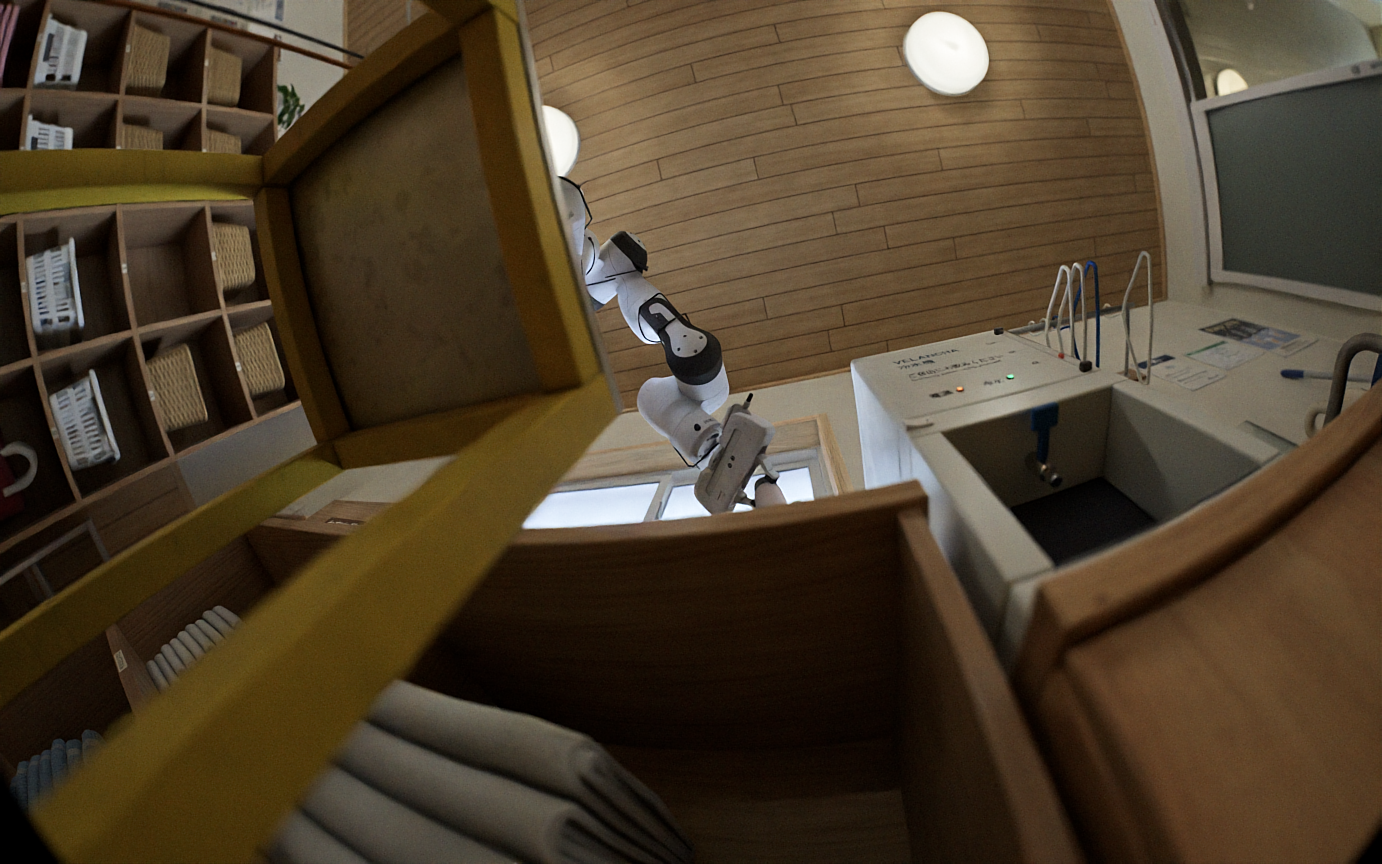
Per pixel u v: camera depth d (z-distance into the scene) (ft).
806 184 5.678
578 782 0.577
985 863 0.277
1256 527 0.284
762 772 1.239
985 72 4.588
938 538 1.061
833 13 4.921
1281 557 0.231
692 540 1.070
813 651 1.140
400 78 0.874
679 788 1.217
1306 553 0.197
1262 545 0.273
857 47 5.028
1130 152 4.629
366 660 0.282
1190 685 0.205
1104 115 4.569
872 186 5.559
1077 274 5.363
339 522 2.047
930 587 0.710
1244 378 2.262
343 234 1.086
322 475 1.099
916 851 0.677
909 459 1.312
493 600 1.265
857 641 1.111
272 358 3.727
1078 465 1.223
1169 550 0.359
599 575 1.149
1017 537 0.716
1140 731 0.203
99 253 1.703
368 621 0.306
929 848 0.560
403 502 0.491
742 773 1.251
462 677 1.410
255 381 3.456
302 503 4.582
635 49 5.413
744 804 1.106
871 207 5.637
